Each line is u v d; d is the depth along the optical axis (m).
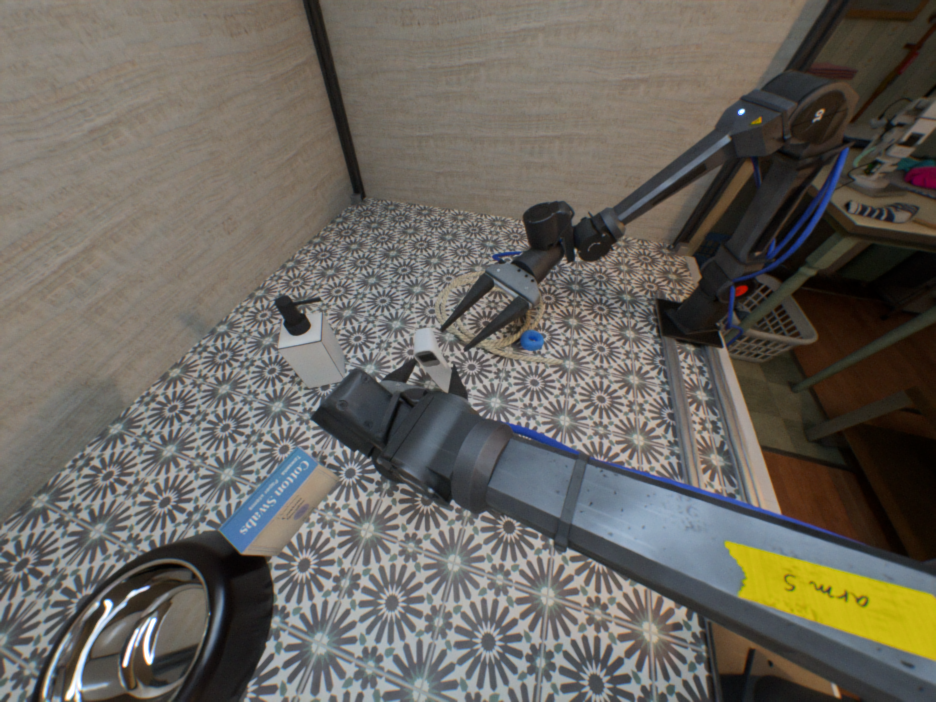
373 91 0.807
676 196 0.788
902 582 0.083
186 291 0.595
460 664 0.334
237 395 0.559
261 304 0.719
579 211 0.898
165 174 0.513
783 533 0.100
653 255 0.851
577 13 0.589
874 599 0.082
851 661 0.078
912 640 0.075
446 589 0.378
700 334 0.622
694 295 0.592
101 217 0.448
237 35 0.566
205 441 0.501
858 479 1.212
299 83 0.726
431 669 0.331
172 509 0.434
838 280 2.056
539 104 0.725
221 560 0.348
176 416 0.530
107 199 0.450
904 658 0.074
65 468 0.469
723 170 0.698
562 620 0.358
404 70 0.750
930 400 0.958
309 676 0.326
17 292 0.386
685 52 0.586
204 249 0.610
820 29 0.498
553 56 0.650
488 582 0.383
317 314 0.512
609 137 0.734
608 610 0.363
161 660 0.328
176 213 0.545
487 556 0.401
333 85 0.798
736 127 0.352
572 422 0.525
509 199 0.934
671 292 0.748
